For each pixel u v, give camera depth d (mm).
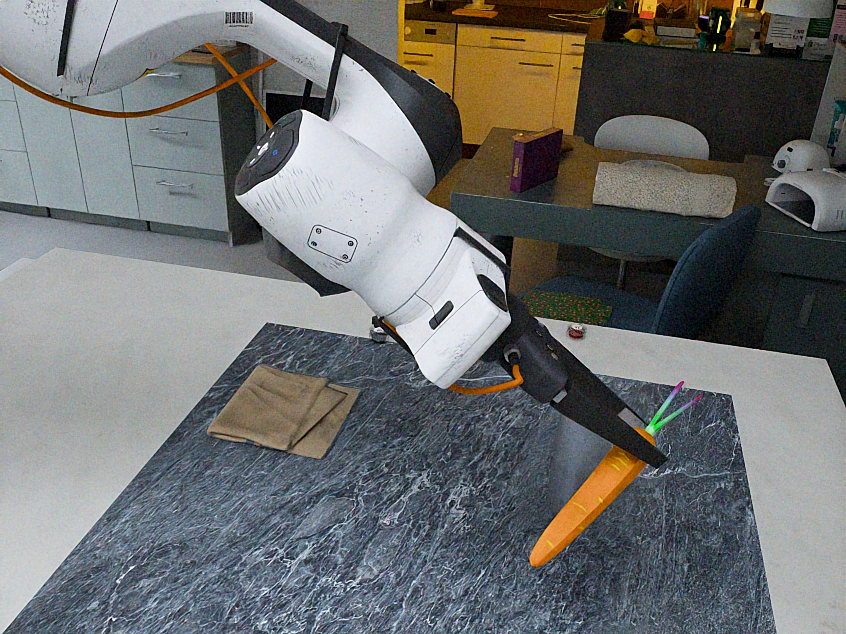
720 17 3230
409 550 772
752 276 2243
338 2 3256
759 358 1128
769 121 3071
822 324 1948
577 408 544
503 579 744
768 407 1019
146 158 3438
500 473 880
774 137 3095
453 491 851
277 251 547
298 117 485
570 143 2330
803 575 764
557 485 798
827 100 2959
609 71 3132
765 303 2036
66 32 459
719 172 2232
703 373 1087
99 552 753
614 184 1924
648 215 1904
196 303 1210
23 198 3713
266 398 975
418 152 569
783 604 731
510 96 4563
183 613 694
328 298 1241
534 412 986
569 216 1950
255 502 823
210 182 3416
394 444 919
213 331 1137
